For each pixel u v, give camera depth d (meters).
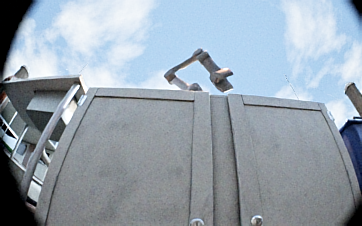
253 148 0.441
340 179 0.351
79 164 0.369
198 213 0.314
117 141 0.433
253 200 0.333
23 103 0.758
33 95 0.703
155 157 0.410
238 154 0.420
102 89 0.571
